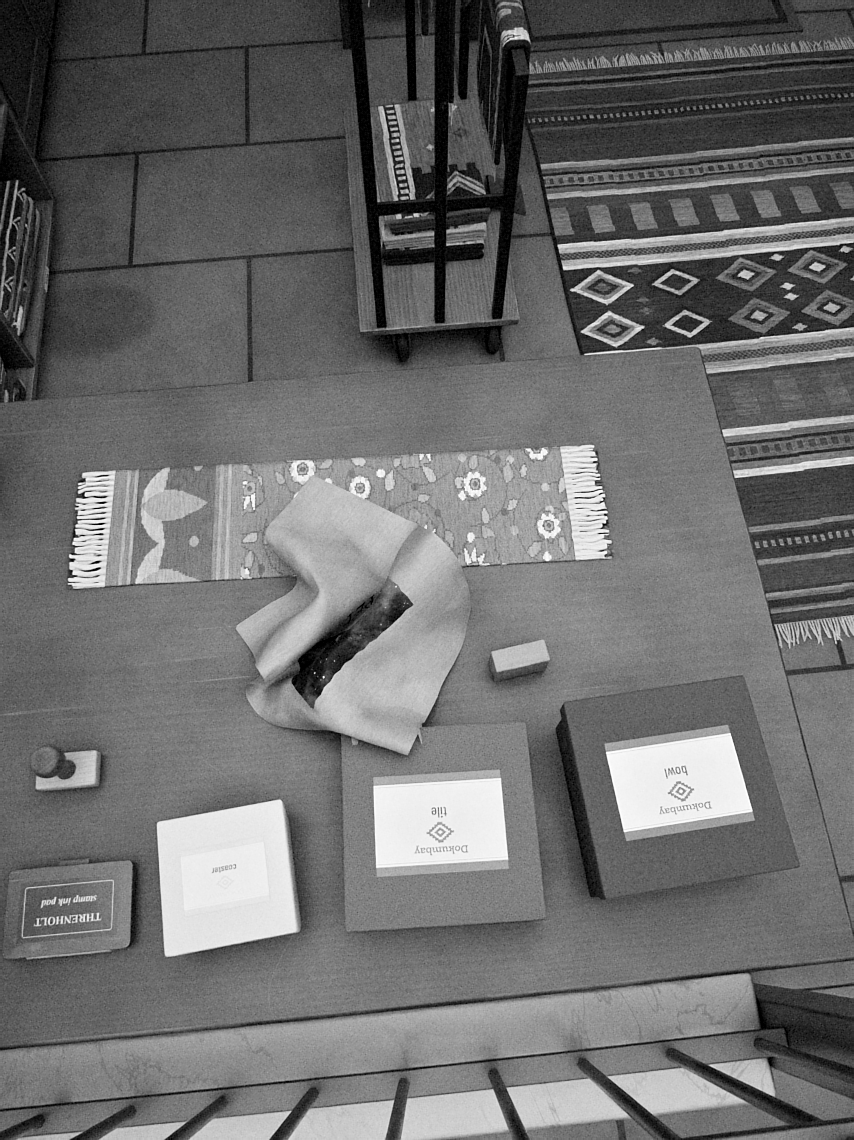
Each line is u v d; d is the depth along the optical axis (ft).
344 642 2.736
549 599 3.112
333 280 6.984
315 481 3.276
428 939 2.668
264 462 3.334
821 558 5.985
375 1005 2.596
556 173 7.422
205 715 2.948
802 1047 3.143
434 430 3.394
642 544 3.198
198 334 6.775
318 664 2.748
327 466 3.318
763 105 7.754
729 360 6.645
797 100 7.780
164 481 3.294
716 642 3.047
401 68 7.976
